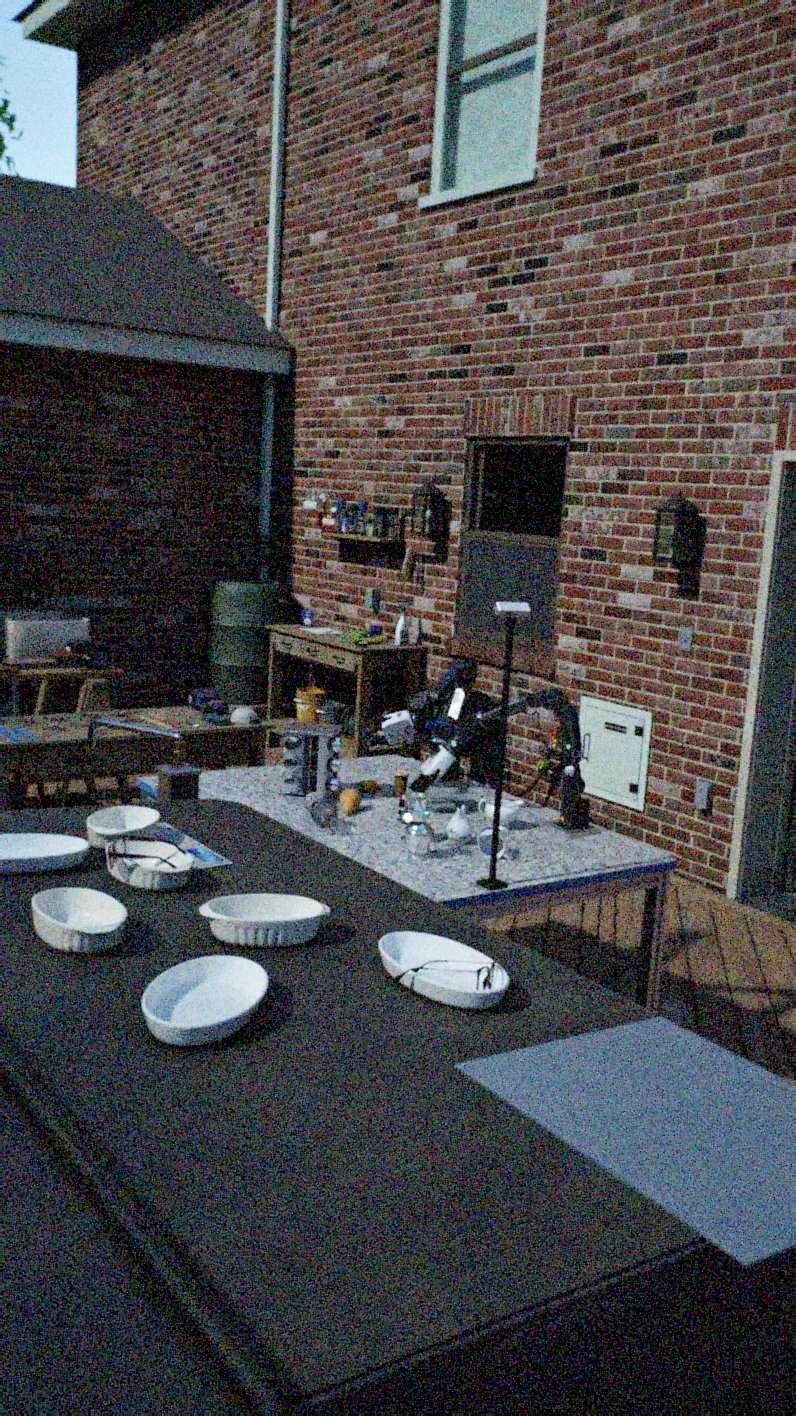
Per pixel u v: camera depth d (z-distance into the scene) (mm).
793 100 5371
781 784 5853
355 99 8100
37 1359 1184
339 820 3799
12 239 8880
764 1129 1740
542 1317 1310
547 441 6789
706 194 5783
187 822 3117
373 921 2490
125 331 8190
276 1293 1294
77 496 8545
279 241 8921
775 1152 1677
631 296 6198
